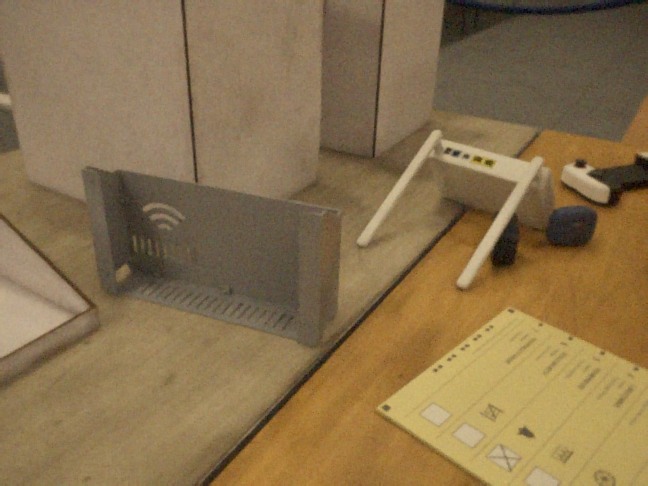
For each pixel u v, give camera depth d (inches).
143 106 27.39
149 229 25.61
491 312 24.80
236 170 29.45
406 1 37.55
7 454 17.81
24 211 31.69
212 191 23.60
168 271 26.27
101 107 28.97
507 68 200.01
